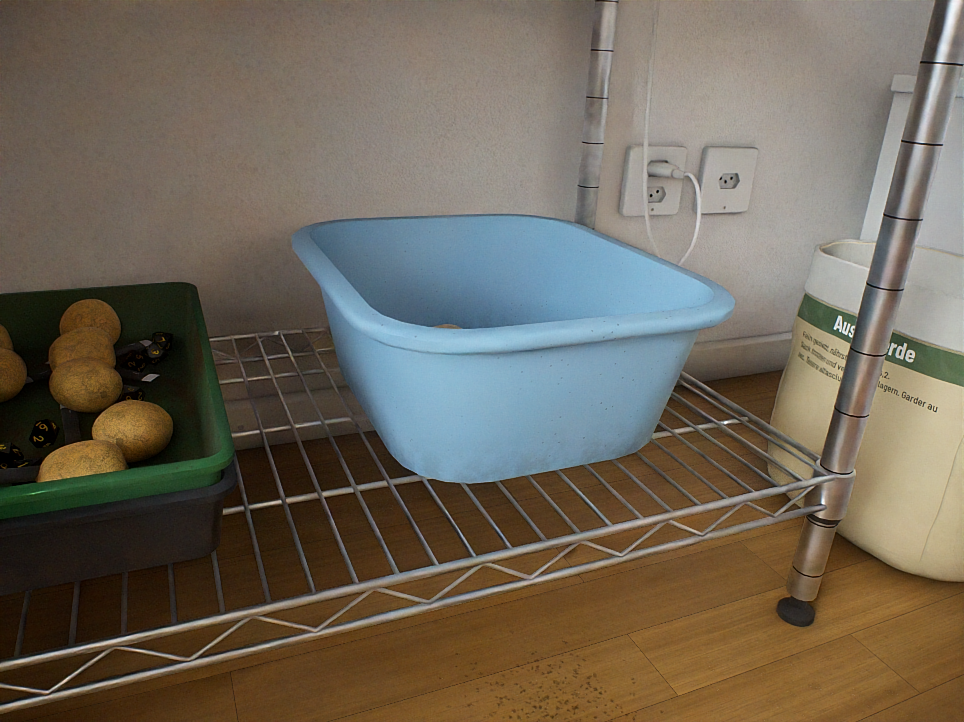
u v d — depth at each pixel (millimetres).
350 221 720
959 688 567
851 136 1059
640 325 485
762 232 1059
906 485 673
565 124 873
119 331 626
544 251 783
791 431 792
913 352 648
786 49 958
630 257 665
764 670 577
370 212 819
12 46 633
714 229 1022
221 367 817
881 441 684
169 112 702
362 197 809
